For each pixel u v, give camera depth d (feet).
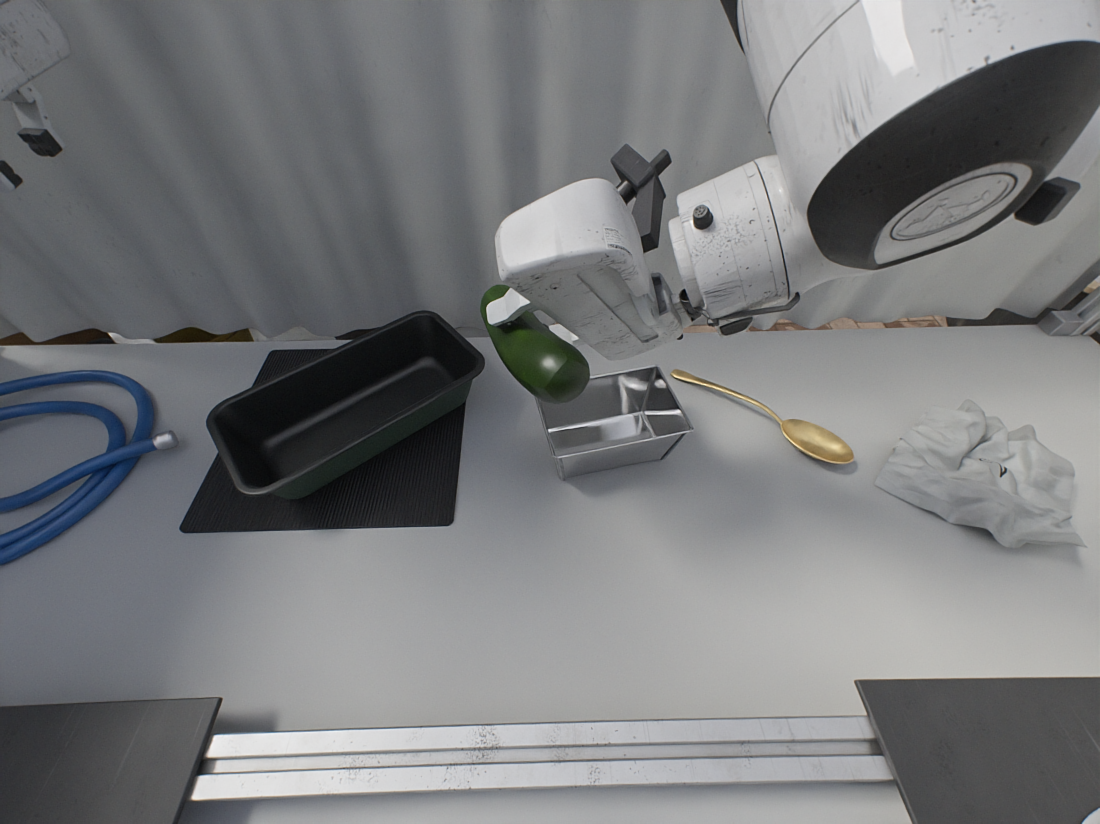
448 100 1.556
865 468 1.799
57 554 1.604
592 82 1.561
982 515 1.599
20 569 1.573
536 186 1.777
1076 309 2.241
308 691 1.335
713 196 0.876
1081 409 1.979
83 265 1.990
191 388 2.095
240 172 1.703
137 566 1.574
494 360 2.197
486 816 1.160
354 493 1.730
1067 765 1.102
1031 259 2.092
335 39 1.427
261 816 1.166
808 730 1.159
